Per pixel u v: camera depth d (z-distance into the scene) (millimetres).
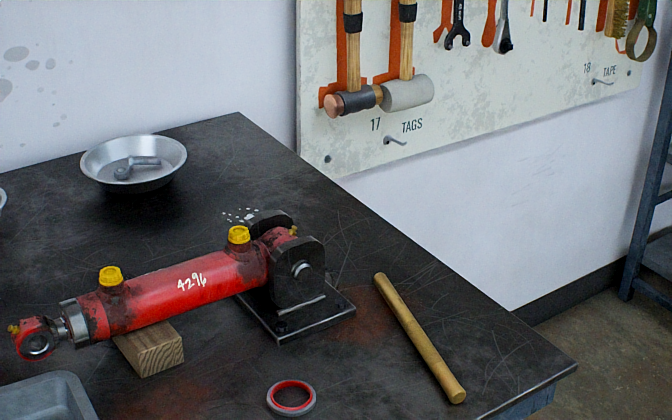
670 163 2193
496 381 826
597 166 2165
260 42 1405
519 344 876
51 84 1221
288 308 899
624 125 2158
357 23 1406
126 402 786
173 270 837
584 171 2138
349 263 1003
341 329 894
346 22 1406
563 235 2212
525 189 2021
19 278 956
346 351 863
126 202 1115
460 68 1659
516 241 2095
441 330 896
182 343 866
